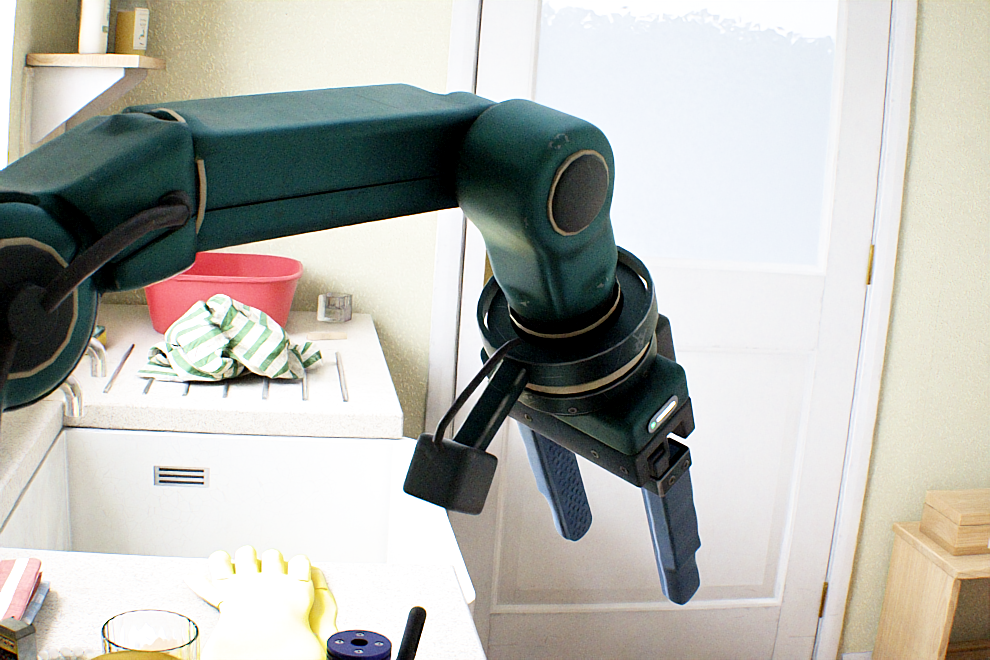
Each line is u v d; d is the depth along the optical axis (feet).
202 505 5.514
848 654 9.300
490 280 1.614
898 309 8.802
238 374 5.968
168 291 6.755
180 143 1.102
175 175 1.103
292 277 6.934
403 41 7.797
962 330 8.941
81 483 5.390
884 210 8.591
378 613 3.464
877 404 8.869
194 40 7.549
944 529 8.492
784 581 9.077
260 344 5.924
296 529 5.615
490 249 1.480
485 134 1.376
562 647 8.840
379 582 3.691
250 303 6.846
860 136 8.496
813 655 9.258
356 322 7.700
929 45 8.456
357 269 8.030
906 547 8.876
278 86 7.708
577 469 1.932
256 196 1.226
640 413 1.551
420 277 8.117
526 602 8.757
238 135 1.180
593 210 1.403
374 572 3.766
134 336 6.800
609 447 1.601
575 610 8.804
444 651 3.254
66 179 1.056
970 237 8.806
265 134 1.205
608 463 1.634
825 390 8.822
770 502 8.931
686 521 1.747
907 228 8.693
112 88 7.241
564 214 1.367
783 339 8.682
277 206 1.252
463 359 8.283
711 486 8.814
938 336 8.910
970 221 8.781
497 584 8.686
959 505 8.468
